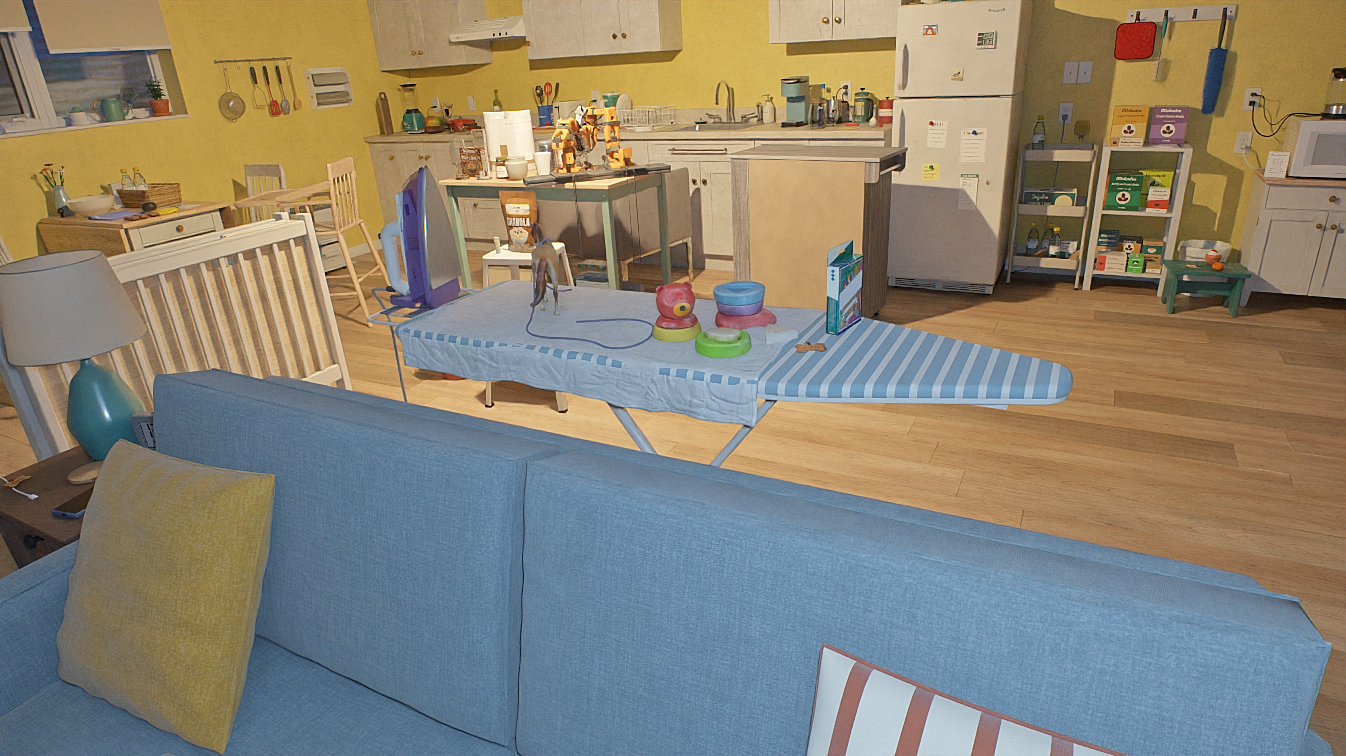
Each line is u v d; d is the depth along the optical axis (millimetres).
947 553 787
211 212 4290
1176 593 717
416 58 5967
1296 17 3707
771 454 2789
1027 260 4408
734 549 839
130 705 1137
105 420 1689
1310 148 3593
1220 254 3888
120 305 1654
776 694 832
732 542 841
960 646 732
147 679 1114
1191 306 4012
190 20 4835
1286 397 2970
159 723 1124
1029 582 725
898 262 4441
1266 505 2306
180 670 1103
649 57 5405
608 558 913
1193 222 4249
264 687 1237
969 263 4256
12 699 1249
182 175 4941
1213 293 3905
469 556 1027
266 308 2762
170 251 2423
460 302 1605
